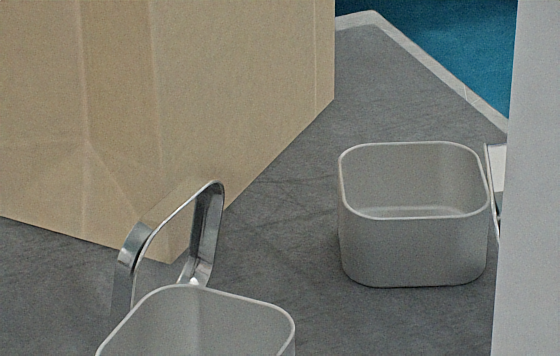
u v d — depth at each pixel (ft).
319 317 1.825
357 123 2.262
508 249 1.142
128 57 1.808
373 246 1.838
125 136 1.876
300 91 2.199
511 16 7.348
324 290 1.875
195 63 1.871
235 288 1.883
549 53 1.043
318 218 2.026
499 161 1.754
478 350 1.762
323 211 2.041
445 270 1.859
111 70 1.844
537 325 1.175
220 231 2.001
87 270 1.924
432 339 1.782
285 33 2.108
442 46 7.062
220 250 1.960
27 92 1.921
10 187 2.010
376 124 2.259
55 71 1.898
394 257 1.846
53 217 1.997
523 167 1.099
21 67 1.903
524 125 1.080
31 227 2.018
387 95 2.342
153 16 1.751
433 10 7.429
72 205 1.977
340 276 1.902
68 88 1.907
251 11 1.989
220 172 2.009
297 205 2.056
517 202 1.117
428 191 2.026
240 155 2.056
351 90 2.359
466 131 2.235
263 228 2.006
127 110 1.850
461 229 1.827
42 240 1.989
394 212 2.032
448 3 7.501
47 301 1.865
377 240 1.832
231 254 1.951
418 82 2.380
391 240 1.831
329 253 1.949
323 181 2.112
